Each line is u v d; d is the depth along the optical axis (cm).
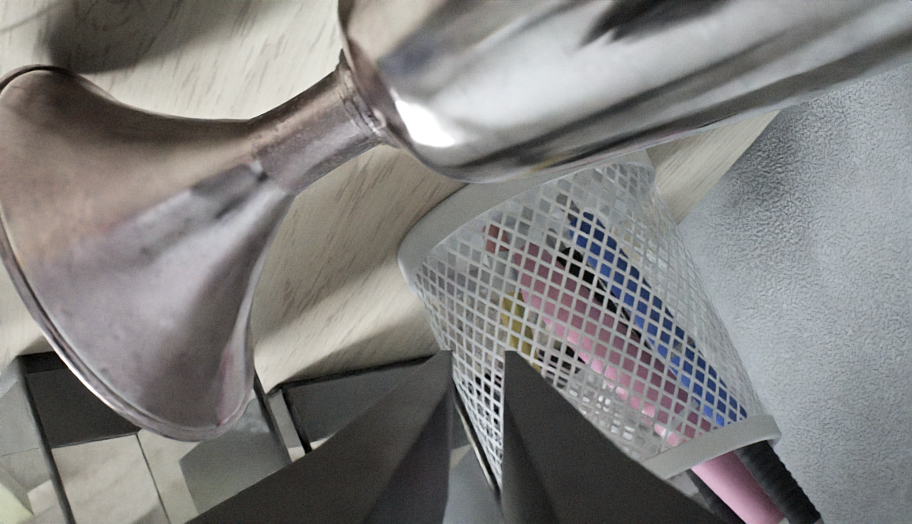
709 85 22.4
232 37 31.1
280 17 31.2
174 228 26.0
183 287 26.1
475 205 43.4
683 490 46.7
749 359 59.3
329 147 26.1
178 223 26.1
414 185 42.3
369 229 44.0
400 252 46.0
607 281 45.2
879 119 49.2
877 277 51.0
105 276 25.5
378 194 41.8
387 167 40.4
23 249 25.0
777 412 58.2
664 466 39.7
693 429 44.1
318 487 15.4
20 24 27.7
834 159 51.9
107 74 30.5
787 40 21.6
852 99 50.3
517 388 18.4
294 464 16.0
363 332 52.7
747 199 57.3
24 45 28.3
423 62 23.5
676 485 46.9
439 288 44.4
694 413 44.3
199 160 26.4
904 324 50.1
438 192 43.5
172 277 26.0
